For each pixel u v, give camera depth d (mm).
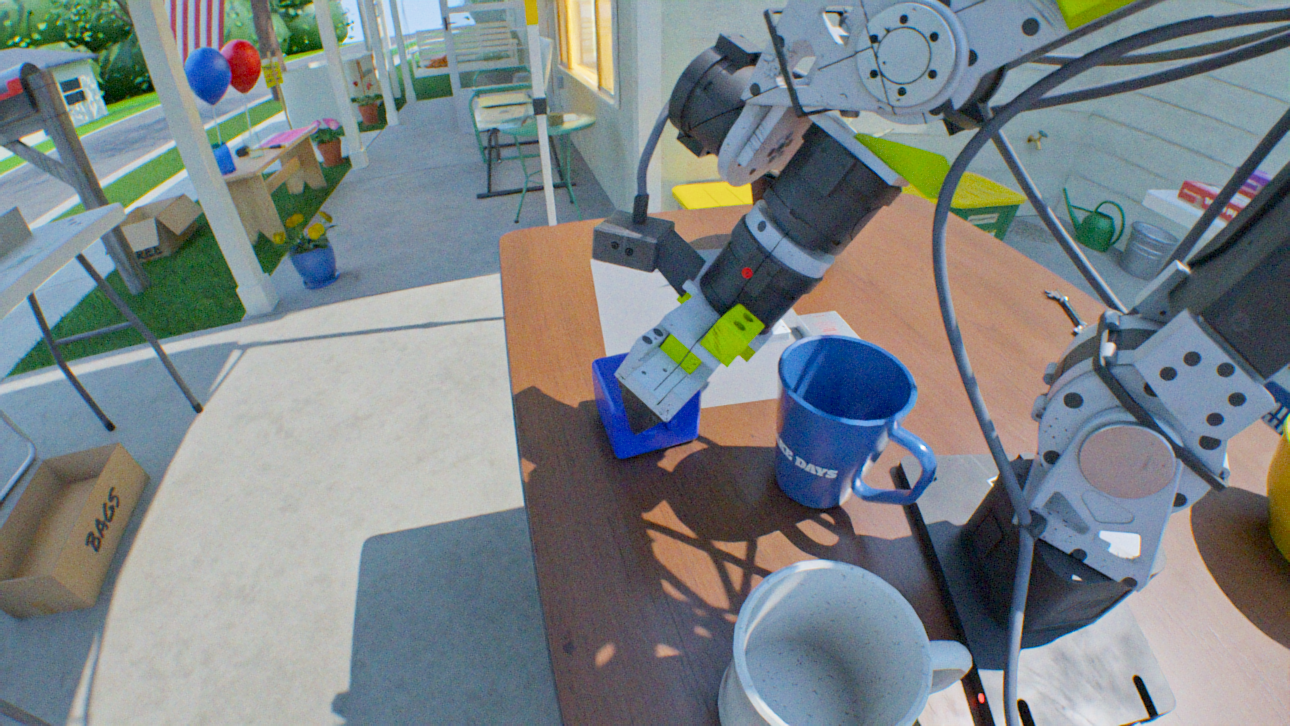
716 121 265
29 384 1530
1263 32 137
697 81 262
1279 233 119
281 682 827
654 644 268
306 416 1440
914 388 290
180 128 1411
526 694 861
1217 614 248
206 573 995
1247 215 148
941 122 2319
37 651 753
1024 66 2225
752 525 332
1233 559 278
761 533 327
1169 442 165
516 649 930
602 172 2971
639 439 366
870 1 174
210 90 1842
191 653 840
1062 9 133
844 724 226
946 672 202
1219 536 296
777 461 344
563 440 393
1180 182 2130
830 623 234
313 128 3058
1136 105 2252
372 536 1121
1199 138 1966
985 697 227
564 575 302
